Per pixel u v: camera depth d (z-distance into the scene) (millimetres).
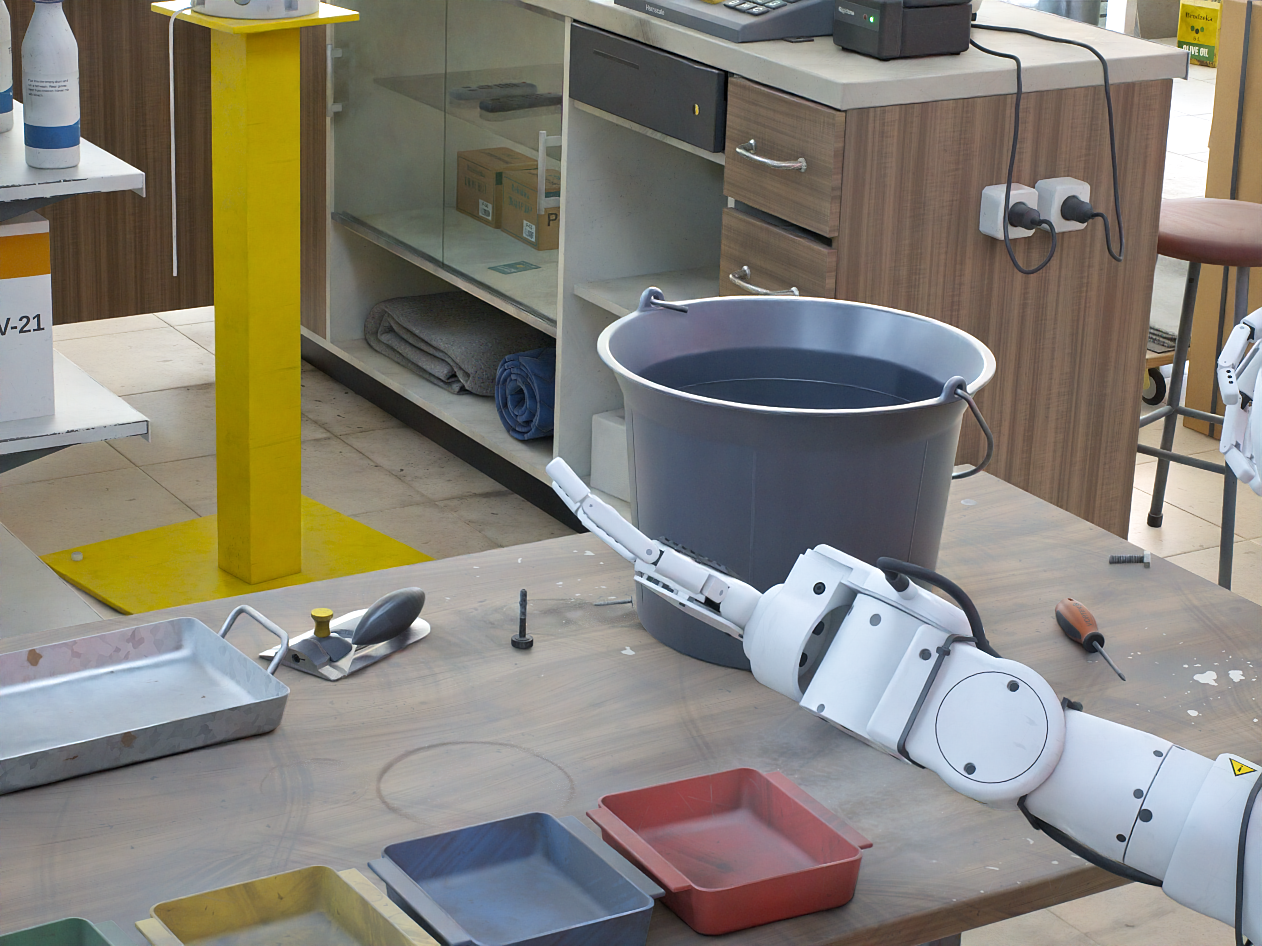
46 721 2037
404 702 2100
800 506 2113
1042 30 4364
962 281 4142
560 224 4678
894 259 4061
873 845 1905
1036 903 1873
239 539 4565
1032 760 1603
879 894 1839
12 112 3848
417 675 2148
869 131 3967
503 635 2229
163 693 2092
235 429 4508
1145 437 5502
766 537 2127
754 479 2109
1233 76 5315
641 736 2058
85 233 5509
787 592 1706
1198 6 9148
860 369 2335
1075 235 4232
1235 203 4732
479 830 1831
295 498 4576
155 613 2245
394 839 1888
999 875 1870
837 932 1788
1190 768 1609
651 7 4354
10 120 3843
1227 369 2132
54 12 3598
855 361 2335
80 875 1823
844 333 2339
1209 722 2118
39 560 4239
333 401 5531
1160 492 4989
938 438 2148
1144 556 2417
